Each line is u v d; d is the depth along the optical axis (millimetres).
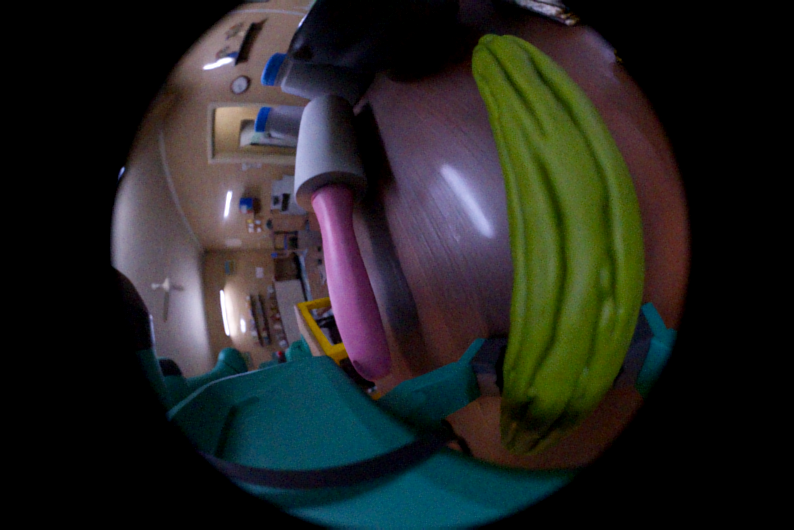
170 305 722
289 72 71
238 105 926
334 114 95
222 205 2060
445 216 75
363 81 113
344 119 99
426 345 87
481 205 62
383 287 112
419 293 89
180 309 1008
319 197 91
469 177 64
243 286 3165
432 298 83
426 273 85
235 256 3295
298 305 613
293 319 3405
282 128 146
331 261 87
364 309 80
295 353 460
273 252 2971
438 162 75
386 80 97
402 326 101
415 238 89
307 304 637
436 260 80
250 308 3059
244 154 1689
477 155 60
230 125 1889
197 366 867
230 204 2190
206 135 871
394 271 103
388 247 105
